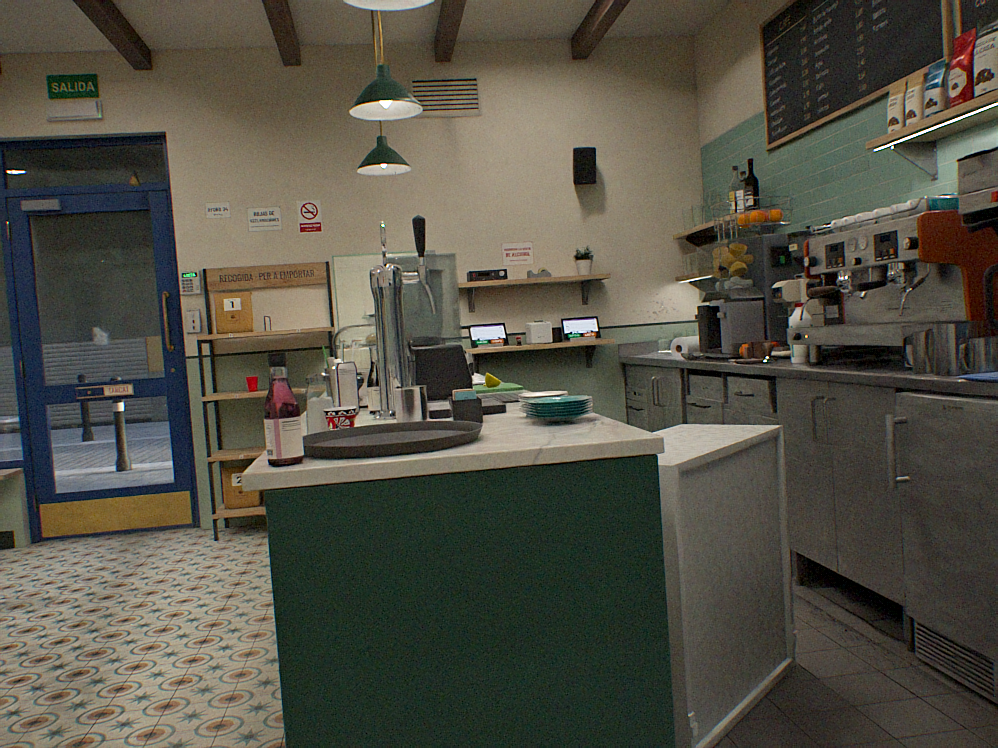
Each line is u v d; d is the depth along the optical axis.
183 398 5.530
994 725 2.267
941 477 2.463
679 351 4.797
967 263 2.742
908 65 3.528
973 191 2.520
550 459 1.466
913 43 3.486
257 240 5.460
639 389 5.453
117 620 3.712
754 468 2.565
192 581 4.261
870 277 3.102
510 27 5.389
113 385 5.454
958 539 2.410
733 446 2.405
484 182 5.637
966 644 2.411
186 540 5.204
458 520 1.453
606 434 1.569
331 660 1.433
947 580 2.472
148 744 2.506
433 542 1.448
